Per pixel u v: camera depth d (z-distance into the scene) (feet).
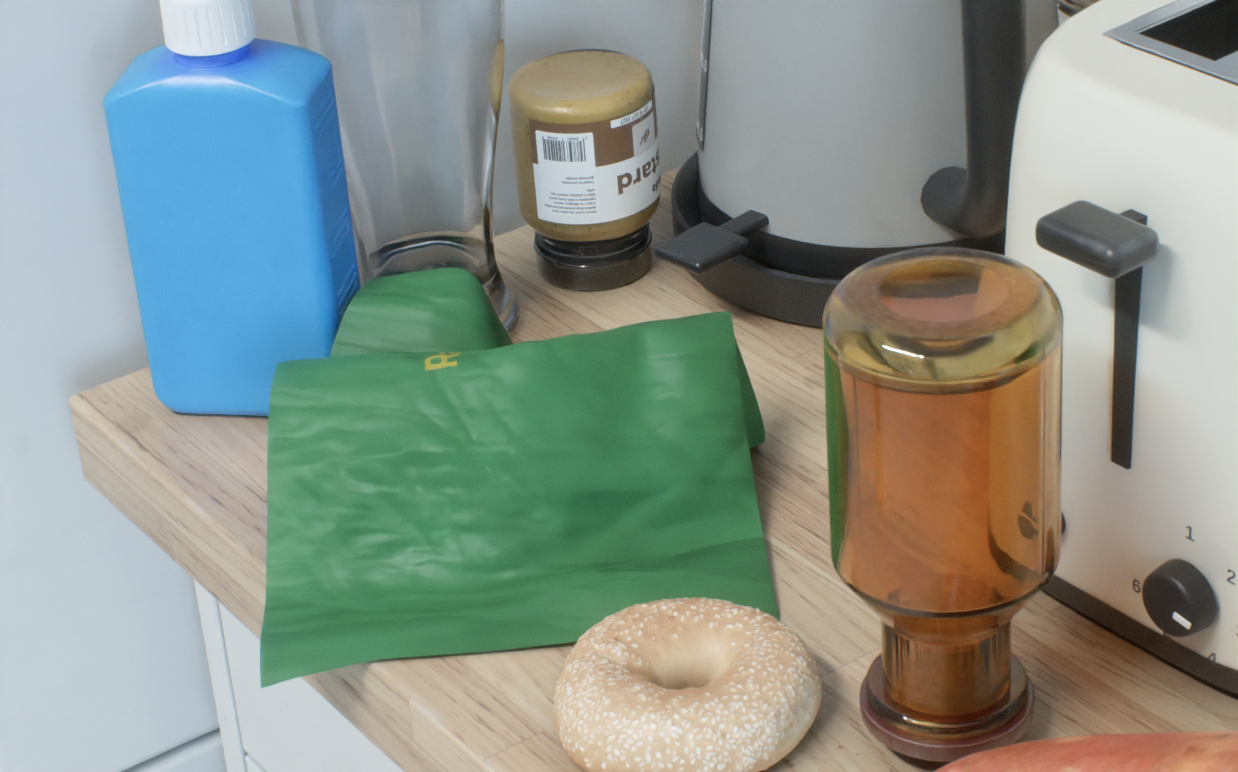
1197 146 2.685
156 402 3.613
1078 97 2.797
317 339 3.472
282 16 3.775
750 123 3.633
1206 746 2.416
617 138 3.669
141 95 3.341
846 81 3.531
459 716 2.981
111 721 4.061
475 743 2.938
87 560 3.927
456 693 3.017
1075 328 2.875
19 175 3.632
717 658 2.945
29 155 3.629
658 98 4.221
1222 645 2.868
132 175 3.399
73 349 3.781
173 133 3.358
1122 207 2.766
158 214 3.420
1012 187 2.918
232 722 3.953
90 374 3.813
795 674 2.872
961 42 3.519
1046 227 2.724
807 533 3.243
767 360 3.600
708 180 3.766
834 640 3.055
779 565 3.189
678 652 2.947
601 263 3.772
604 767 2.828
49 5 3.564
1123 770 2.448
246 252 3.426
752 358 3.607
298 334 3.473
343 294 3.500
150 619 4.032
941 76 3.527
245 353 3.502
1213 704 2.910
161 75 3.339
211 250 3.433
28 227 3.669
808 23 3.519
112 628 3.998
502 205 4.123
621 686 2.857
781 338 3.648
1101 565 2.970
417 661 3.074
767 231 3.678
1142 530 2.898
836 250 3.632
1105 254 2.670
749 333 3.665
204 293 3.467
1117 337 2.813
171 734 4.136
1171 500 2.846
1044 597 3.099
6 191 3.630
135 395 3.632
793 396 3.516
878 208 3.593
